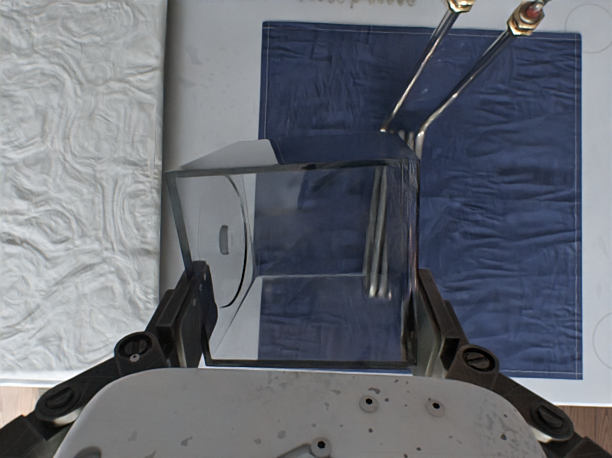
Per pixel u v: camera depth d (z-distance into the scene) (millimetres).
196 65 539
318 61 539
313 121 534
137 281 501
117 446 73
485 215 529
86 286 501
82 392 105
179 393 83
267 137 533
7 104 512
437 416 80
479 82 538
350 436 76
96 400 82
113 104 513
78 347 497
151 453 72
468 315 522
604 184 533
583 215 530
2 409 1236
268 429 76
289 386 85
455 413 82
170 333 119
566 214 529
